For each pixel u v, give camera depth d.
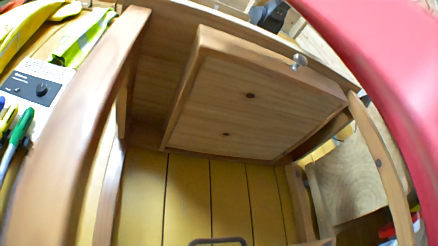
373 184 0.382
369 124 0.366
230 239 0.222
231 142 0.501
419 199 0.103
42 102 0.399
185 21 0.329
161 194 0.480
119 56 0.190
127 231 0.371
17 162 0.342
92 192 0.405
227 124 0.436
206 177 0.568
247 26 0.337
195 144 0.506
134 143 0.505
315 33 1.870
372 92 0.258
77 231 0.093
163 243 0.382
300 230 0.466
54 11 0.788
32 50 0.625
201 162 0.601
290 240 0.470
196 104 0.382
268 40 0.357
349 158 0.519
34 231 0.059
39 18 0.633
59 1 0.758
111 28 0.222
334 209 0.494
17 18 0.508
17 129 0.280
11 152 0.250
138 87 0.452
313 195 0.593
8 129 0.291
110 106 0.177
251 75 0.326
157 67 0.408
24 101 0.373
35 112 0.373
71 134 0.115
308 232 0.442
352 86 0.450
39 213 0.068
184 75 0.363
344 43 0.066
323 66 0.400
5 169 0.222
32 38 0.670
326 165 0.616
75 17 0.910
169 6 0.306
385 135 0.395
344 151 0.551
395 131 0.192
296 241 0.470
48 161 0.094
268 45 0.365
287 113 0.410
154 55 0.384
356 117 0.416
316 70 0.410
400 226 0.166
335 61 1.533
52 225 0.068
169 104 0.500
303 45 2.065
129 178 0.478
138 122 0.557
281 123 0.440
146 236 0.379
